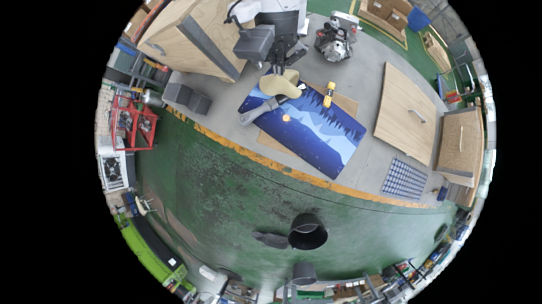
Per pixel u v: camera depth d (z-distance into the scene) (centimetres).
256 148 41.7
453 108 87.8
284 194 100.1
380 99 42.3
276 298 71.6
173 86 28.4
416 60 105.9
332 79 42.5
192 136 101.7
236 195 99.8
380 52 43.2
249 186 100.2
